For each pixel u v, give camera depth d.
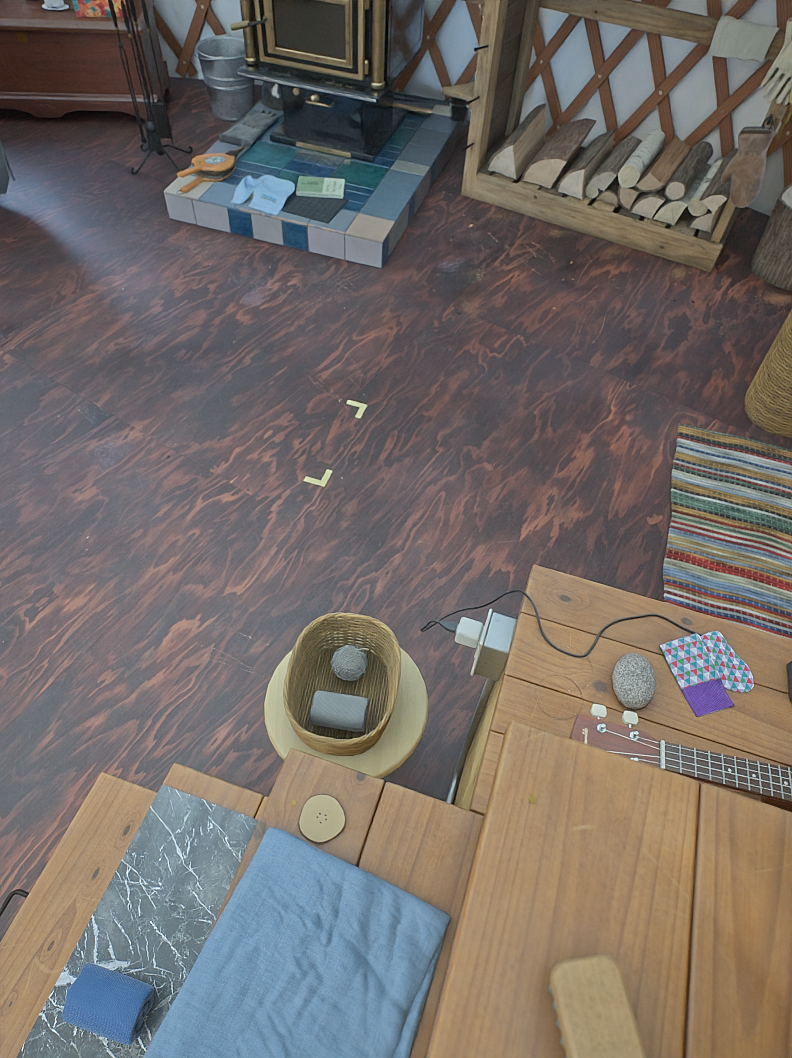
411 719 1.275
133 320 2.648
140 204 3.137
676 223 3.033
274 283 2.830
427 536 2.098
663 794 0.552
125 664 1.808
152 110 3.175
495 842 0.524
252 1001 0.684
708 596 2.006
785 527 2.173
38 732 1.693
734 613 1.977
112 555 2.008
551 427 2.402
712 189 2.873
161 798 1.071
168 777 1.092
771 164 3.197
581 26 3.273
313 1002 0.686
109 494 2.141
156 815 1.056
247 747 1.692
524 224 3.184
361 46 2.791
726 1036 0.460
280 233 2.951
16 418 2.315
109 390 2.414
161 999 0.921
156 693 1.765
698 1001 0.471
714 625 1.052
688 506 2.201
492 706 1.147
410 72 3.686
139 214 3.088
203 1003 0.681
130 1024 0.857
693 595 2.002
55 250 2.895
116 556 2.006
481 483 2.235
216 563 2.007
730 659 1.013
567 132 3.211
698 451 2.350
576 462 2.309
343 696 1.229
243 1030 0.671
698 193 2.929
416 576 2.011
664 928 0.496
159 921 0.974
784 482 2.287
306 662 1.304
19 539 2.027
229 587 1.961
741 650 1.029
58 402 2.368
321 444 2.306
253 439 2.306
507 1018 0.460
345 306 2.760
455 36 3.525
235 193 2.955
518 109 3.373
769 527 2.168
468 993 0.467
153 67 3.509
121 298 2.725
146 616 1.894
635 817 0.540
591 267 2.999
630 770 0.562
